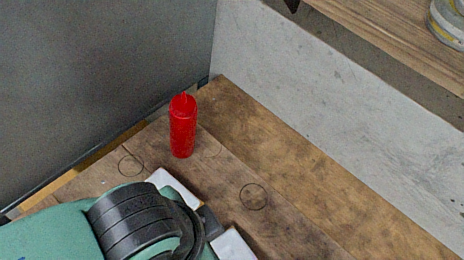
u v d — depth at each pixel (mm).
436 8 355
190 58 778
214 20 751
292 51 674
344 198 726
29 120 527
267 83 788
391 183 702
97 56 550
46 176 653
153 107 795
